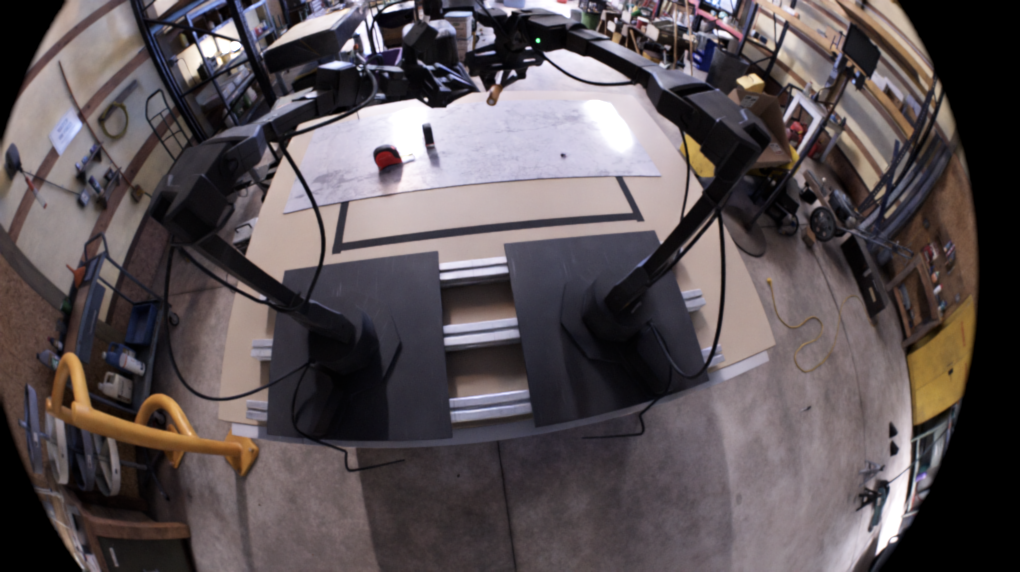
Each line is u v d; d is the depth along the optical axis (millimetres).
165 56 1316
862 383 1075
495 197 803
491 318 639
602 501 1103
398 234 750
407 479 1185
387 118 1014
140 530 429
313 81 2203
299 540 968
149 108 1419
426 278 635
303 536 984
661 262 381
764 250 1744
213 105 2228
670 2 4555
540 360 547
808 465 934
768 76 3158
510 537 1042
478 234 744
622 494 1109
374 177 854
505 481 1182
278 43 1784
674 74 241
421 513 1104
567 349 555
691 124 221
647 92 260
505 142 917
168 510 839
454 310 649
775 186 1882
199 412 1252
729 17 3130
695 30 3835
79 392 315
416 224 764
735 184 241
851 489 634
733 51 3406
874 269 1341
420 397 517
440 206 791
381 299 613
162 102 1579
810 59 2149
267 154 2400
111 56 651
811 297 1538
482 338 577
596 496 1118
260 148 229
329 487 1140
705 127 212
